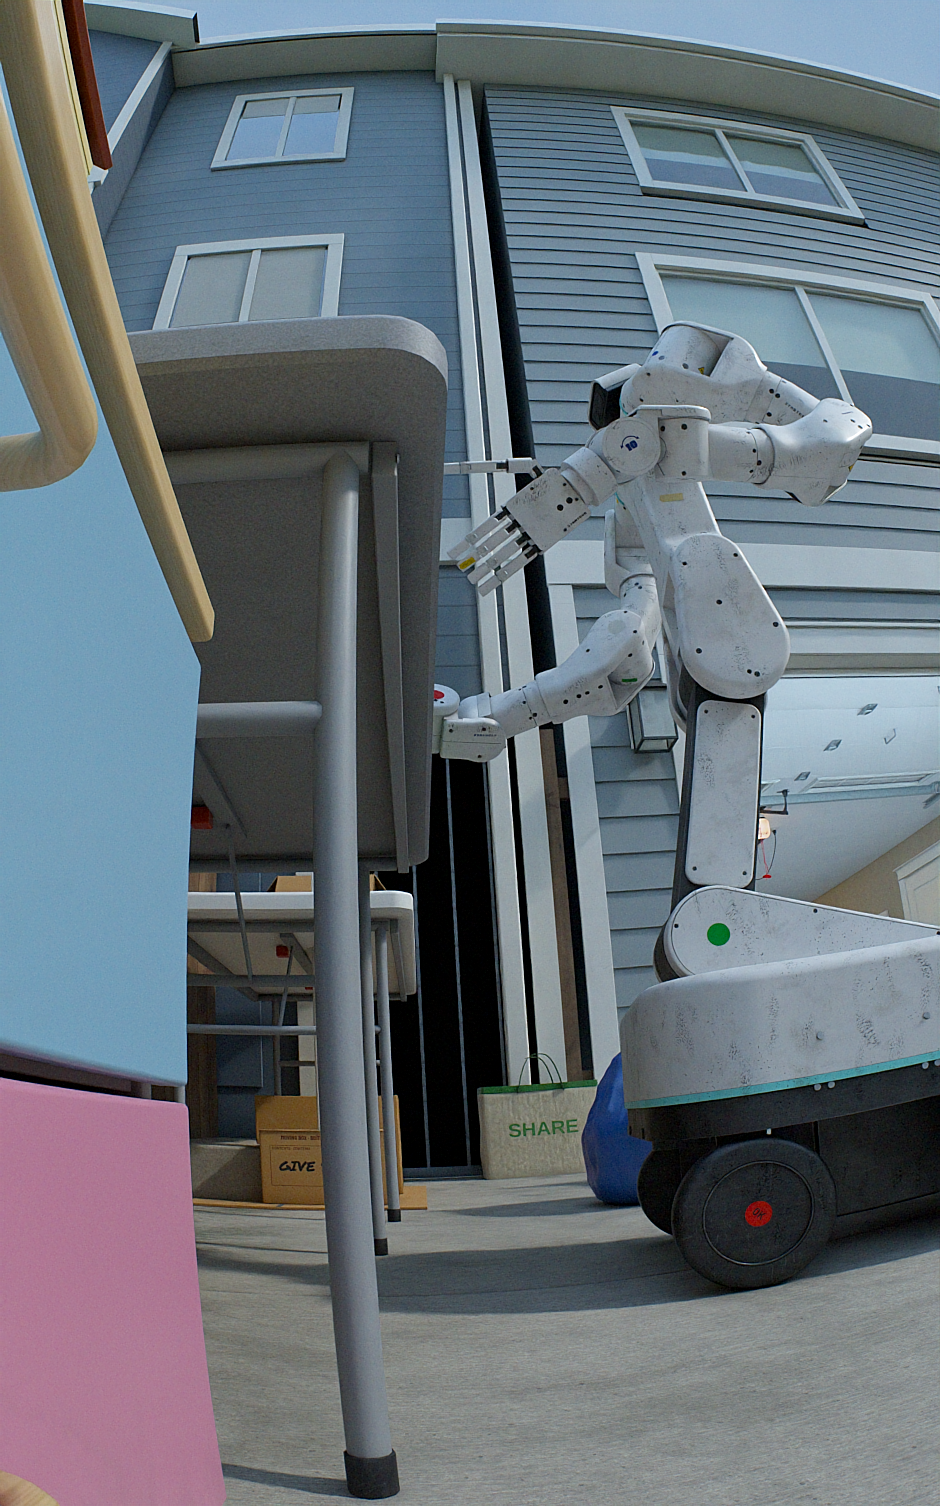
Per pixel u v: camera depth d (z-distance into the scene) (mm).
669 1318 748
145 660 328
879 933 1107
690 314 5232
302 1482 366
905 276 5595
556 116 6172
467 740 1576
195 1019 2898
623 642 1557
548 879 3599
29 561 214
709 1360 582
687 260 5344
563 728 3895
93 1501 148
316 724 550
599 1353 649
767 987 942
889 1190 939
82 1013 236
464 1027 3365
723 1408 460
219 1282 998
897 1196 934
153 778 335
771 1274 815
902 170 6418
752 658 1271
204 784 1217
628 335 4985
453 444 4538
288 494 702
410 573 816
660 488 1467
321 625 577
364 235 5285
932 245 5870
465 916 3551
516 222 5419
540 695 1582
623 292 5156
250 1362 628
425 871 3617
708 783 1256
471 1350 691
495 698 1615
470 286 4956
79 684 254
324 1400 534
